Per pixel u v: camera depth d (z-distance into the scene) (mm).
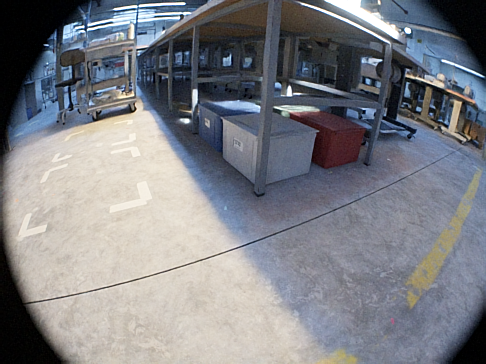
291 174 1001
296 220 765
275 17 534
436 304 450
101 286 462
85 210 704
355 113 2566
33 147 1275
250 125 931
